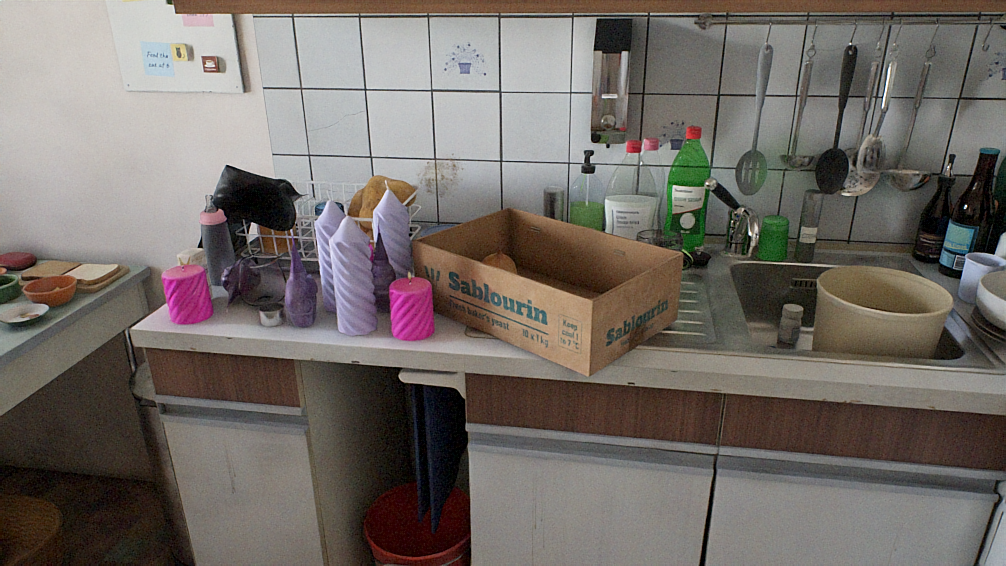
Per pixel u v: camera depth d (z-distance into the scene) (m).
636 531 1.287
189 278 1.258
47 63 1.750
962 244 1.408
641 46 1.505
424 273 1.300
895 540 1.202
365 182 1.733
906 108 1.466
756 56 1.475
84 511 2.136
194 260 1.321
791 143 1.531
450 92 1.611
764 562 1.266
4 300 1.719
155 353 1.311
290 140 1.723
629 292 1.119
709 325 1.270
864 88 1.465
